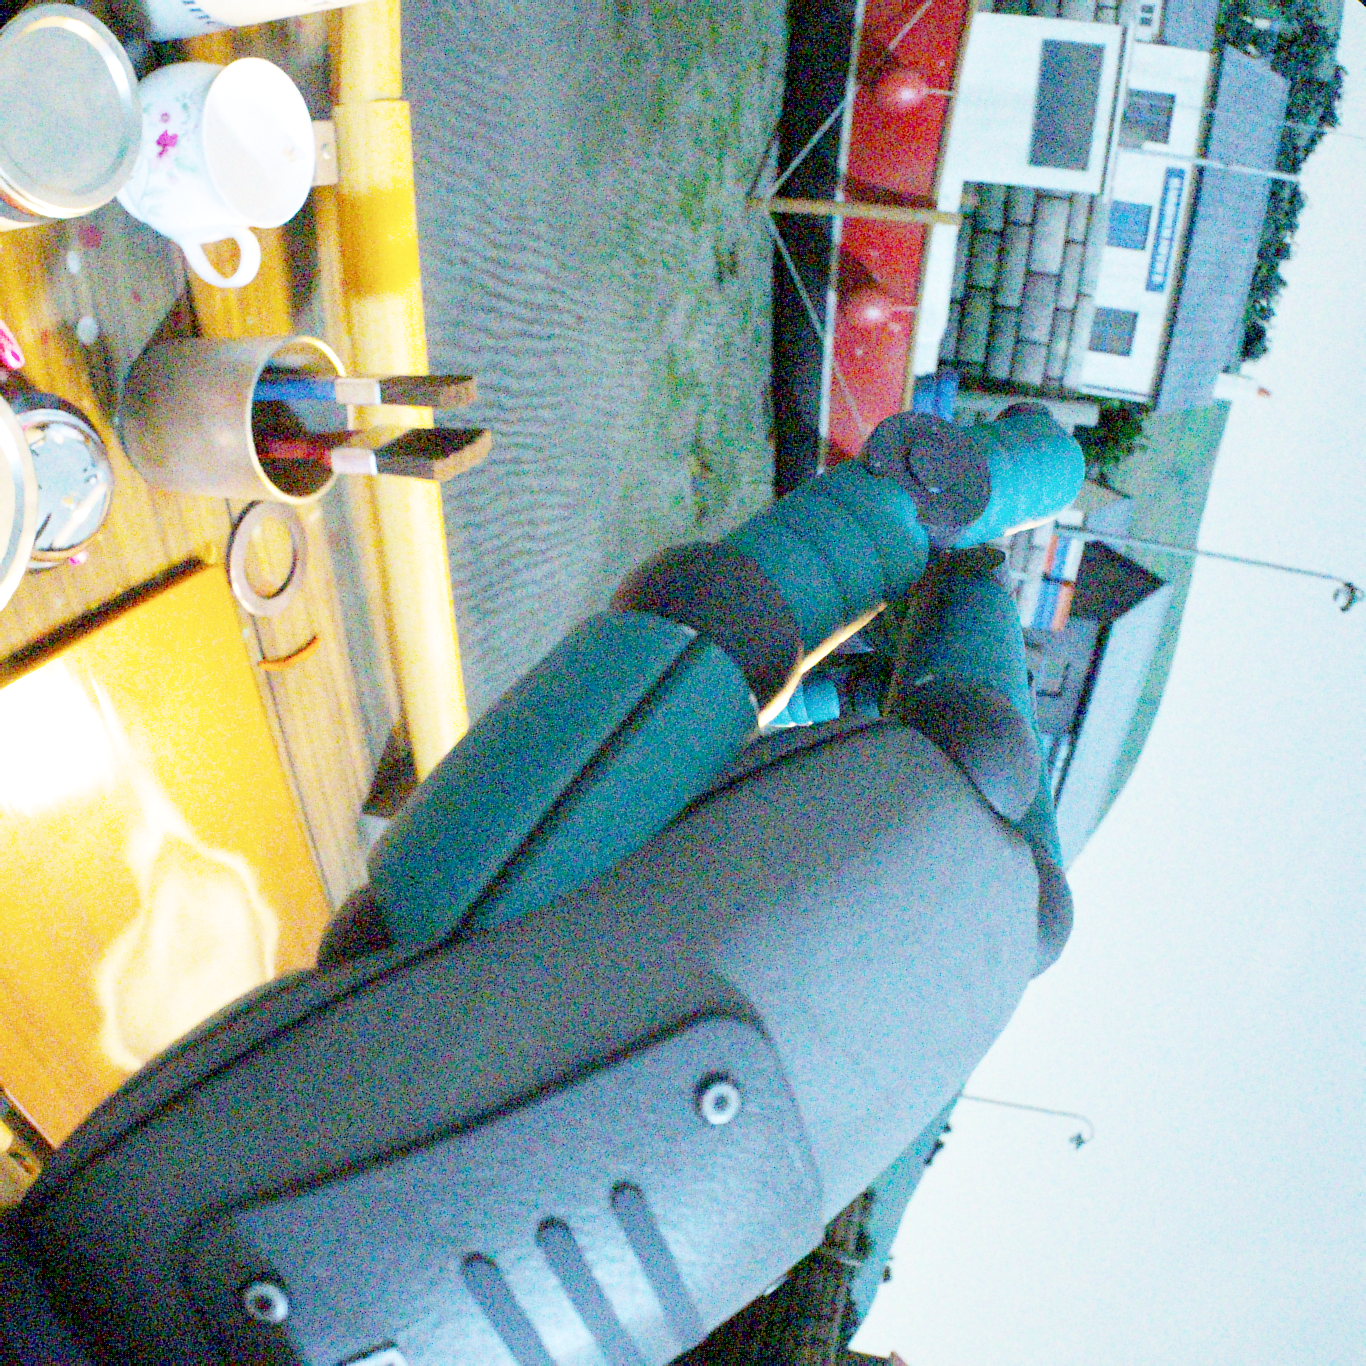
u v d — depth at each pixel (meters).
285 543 0.617
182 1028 0.553
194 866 0.554
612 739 0.063
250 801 0.605
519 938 0.056
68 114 0.279
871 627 0.116
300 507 0.625
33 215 0.286
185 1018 0.556
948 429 0.088
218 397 0.425
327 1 0.355
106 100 0.294
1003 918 0.067
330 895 0.753
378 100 0.479
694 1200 0.052
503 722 0.066
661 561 0.077
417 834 0.062
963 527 0.085
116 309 0.424
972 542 0.093
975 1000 0.065
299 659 0.650
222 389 0.425
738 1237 0.054
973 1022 0.066
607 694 0.066
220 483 0.458
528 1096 0.050
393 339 0.562
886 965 0.060
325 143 0.477
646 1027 0.053
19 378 0.375
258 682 0.614
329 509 0.660
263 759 0.613
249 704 0.589
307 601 0.655
